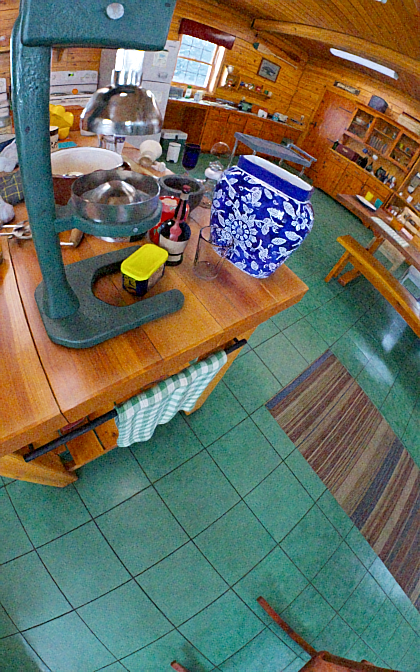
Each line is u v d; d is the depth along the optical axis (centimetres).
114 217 25.9
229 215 47.8
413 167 283.3
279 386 150.2
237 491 110.8
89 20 9.0
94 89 227.2
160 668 53.5
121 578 77.0
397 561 95.5
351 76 282.1
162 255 44.7
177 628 67.7
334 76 305.9
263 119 363.0
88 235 51.1
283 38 259.2
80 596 67.5
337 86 314.8
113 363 36.4
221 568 88.0
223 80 302.2
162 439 117.3
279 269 60.4
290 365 161.4
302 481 119.6
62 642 51.4
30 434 29.4
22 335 34.8
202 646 63.5
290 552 96.6
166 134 319.9
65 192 50.6
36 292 36.9
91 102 17.2
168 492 103.9
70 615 60.8
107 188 26.7
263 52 279.0
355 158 359.9
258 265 52.1
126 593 73.5
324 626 72.4
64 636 53.6
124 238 51.3
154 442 115.5
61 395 31.7
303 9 130.2
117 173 30.7
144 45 13.1
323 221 330.3
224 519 101.8
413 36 76.9
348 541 102.7
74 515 87.6
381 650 58.2
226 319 46.5
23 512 80.9
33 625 52.2
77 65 191.3
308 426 138.6
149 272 41.5
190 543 92.6
